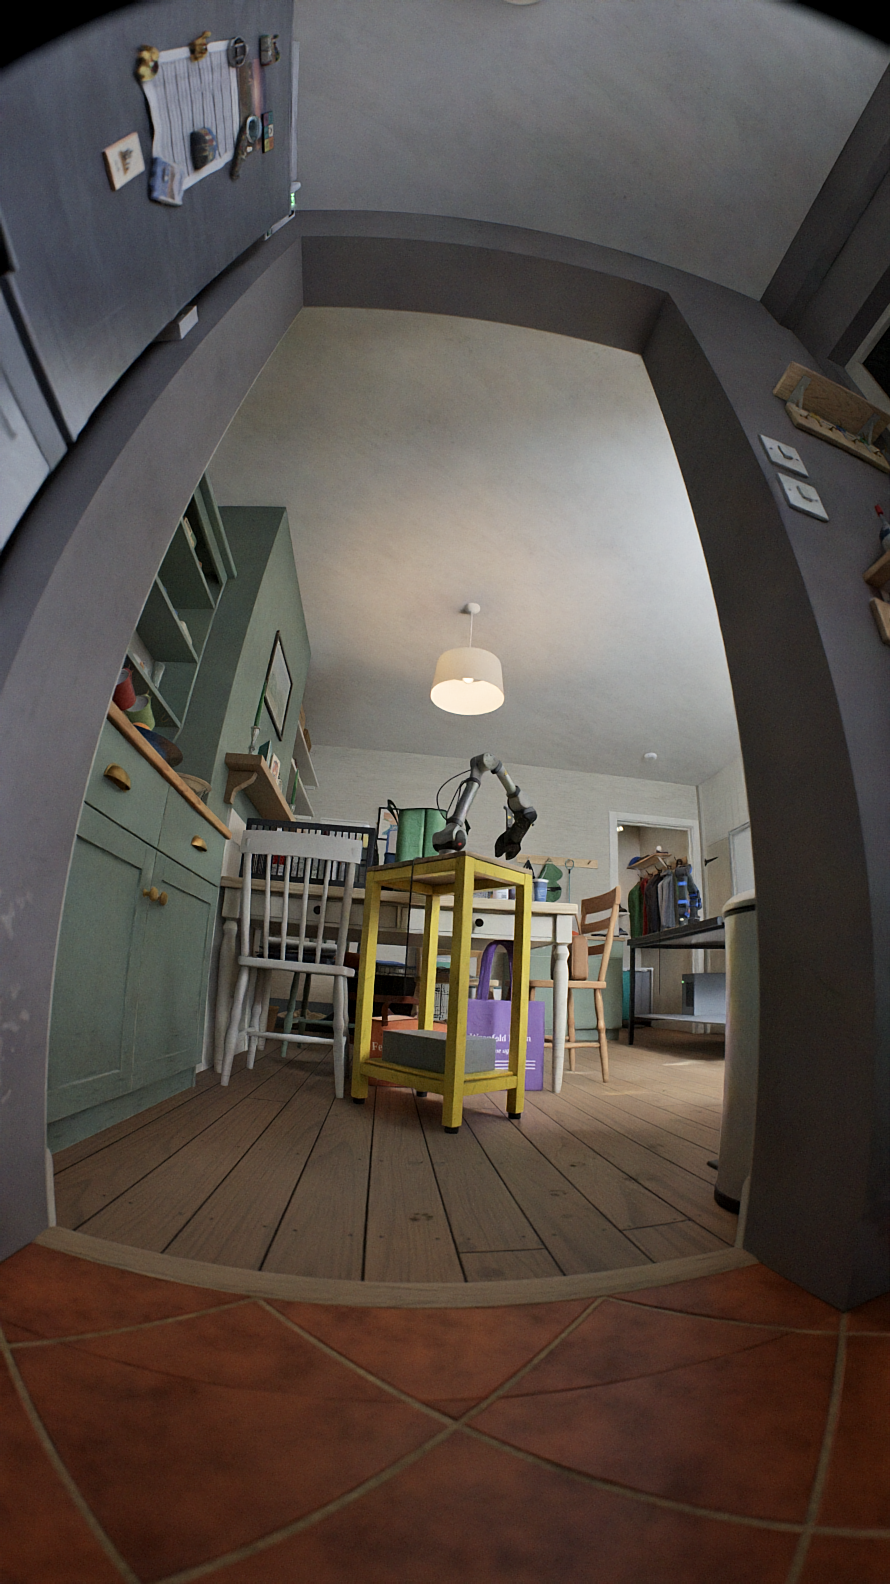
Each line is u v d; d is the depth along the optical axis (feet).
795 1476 0.593
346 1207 2.620
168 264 1.275
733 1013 2.886
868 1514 0.378
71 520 1.692
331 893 6.664
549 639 10.554
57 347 0.973
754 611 2.568
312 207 3.027
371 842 7.002
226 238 1.559
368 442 6.209
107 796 3.079
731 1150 2.620
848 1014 1.755
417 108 2.050
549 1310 1.651
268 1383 1.076
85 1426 0.659
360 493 7.114
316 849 5.966
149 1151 2.916
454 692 9.809
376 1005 10.609
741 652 2.705
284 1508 0.595
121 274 1.061
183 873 4.558
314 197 2.918
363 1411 1.017
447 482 6.906
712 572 2.989
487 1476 0.776
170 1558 0.355
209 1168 2.868
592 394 5.310
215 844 5.423
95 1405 0.752
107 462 1.797
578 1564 0.464
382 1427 0.955
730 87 1.413
